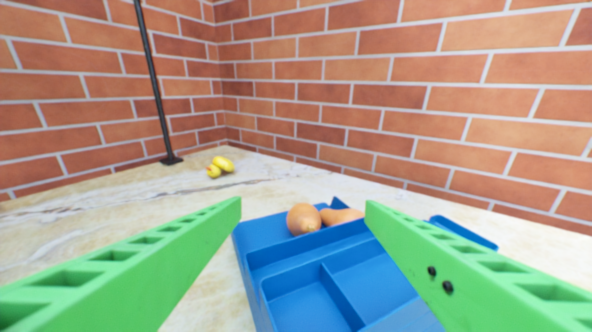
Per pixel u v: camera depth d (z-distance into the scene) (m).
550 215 0.535
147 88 0.785
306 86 0.791
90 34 0.632
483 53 0.511
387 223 0.091
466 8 0.503
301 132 0.867
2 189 0.563
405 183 0.704
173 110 0.880
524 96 0.496
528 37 0.466
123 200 0.528
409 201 0.564
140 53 0.744
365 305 0.208
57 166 0.638
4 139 0.547
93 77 0.659
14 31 0.523
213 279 0.324
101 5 0.638
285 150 0.942
